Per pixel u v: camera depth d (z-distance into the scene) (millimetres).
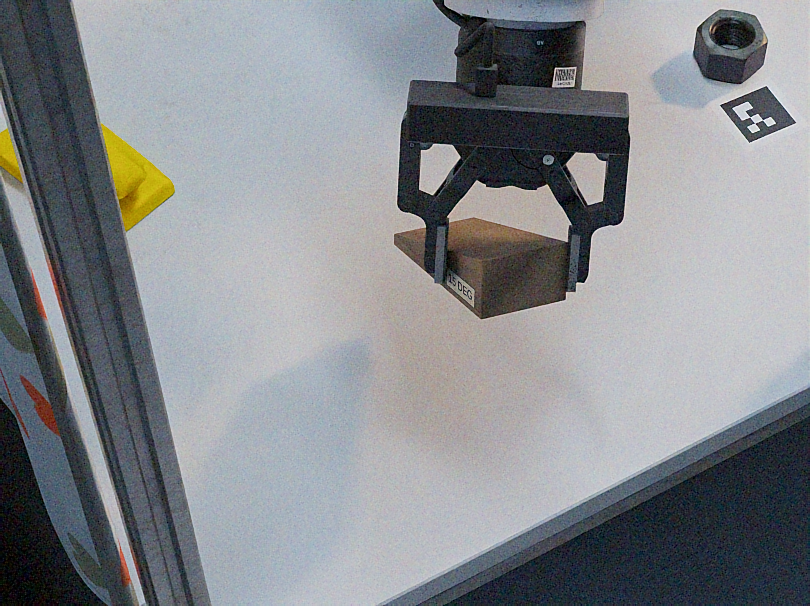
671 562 1746
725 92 1421
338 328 1309
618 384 1278
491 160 1155
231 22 1472
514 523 1221
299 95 1428
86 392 909
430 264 1190
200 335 1308
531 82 1121
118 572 1037
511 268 1169
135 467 934
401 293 1324
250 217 1364
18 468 2087
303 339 1304
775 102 1415
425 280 1330
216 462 1251
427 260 1190
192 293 1328
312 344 1302
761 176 1376
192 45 1459
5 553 2028
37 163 740
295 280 1332
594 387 1277
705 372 1282
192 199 1375
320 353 1297
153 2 1485
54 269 824
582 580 1738
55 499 1124
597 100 1091
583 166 1384
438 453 1251
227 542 1217
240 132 1409
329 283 1330
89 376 869
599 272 1331
